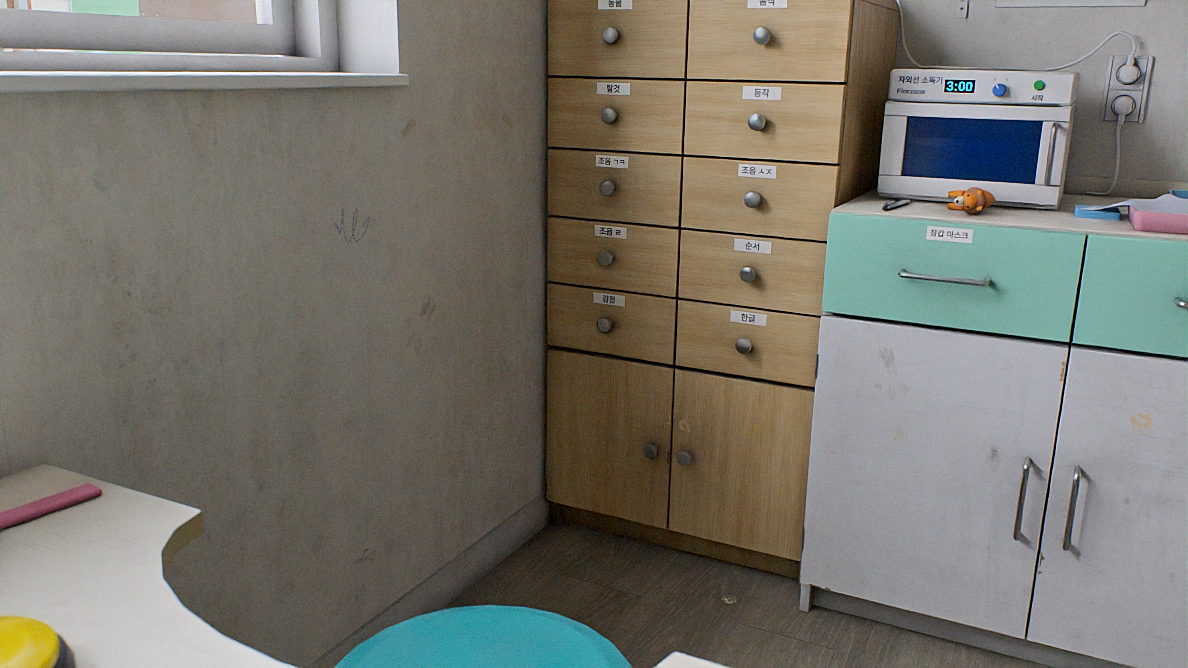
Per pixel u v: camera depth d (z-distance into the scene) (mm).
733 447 1881
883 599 1727
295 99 1320
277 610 1424
